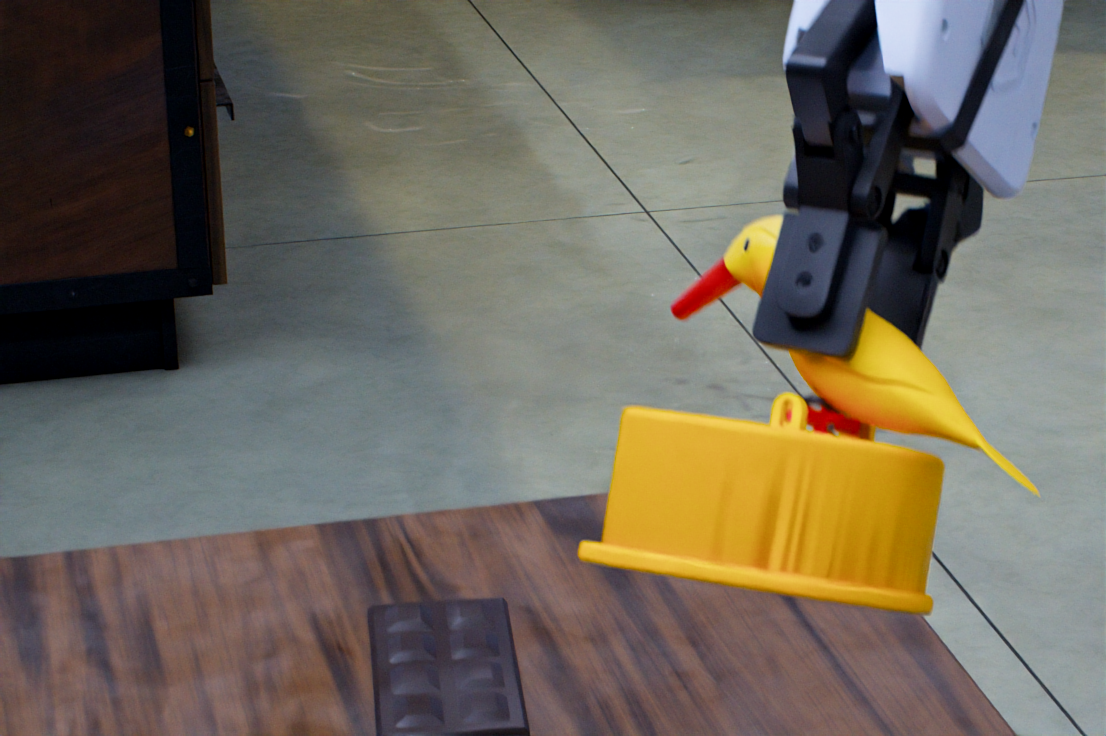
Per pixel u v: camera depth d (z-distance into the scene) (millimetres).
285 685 1267
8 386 3669
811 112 830
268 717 1240
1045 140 4695
